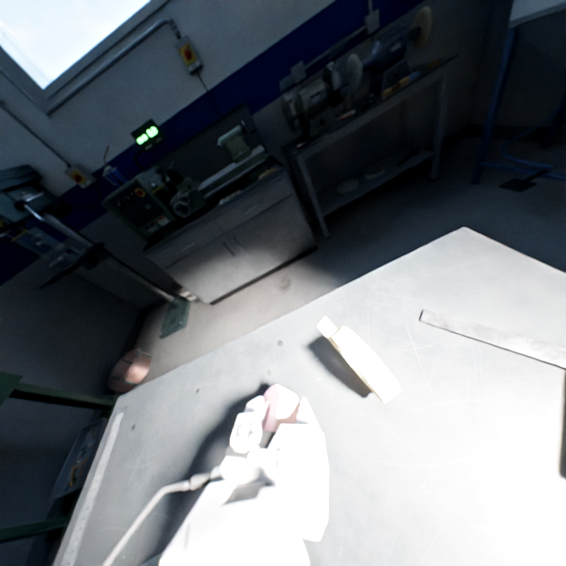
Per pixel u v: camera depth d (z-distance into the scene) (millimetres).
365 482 194
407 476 184
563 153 1320
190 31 1146
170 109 1337
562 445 160
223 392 326
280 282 1734
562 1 791
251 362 340
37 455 1228
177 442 305
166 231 1514
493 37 1441
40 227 1609
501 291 247
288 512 90
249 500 101
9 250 1563
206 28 1153
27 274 1593
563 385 179
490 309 240
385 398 188
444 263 303
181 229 1365
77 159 1393
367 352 190
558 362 185
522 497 153
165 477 279
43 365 1434
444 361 227
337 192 1828
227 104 1386
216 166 1562
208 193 1409
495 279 258
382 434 210
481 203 1349
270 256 1689
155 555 228
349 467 205
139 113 1316
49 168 1391
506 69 1037
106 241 1798
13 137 1257
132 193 1270
